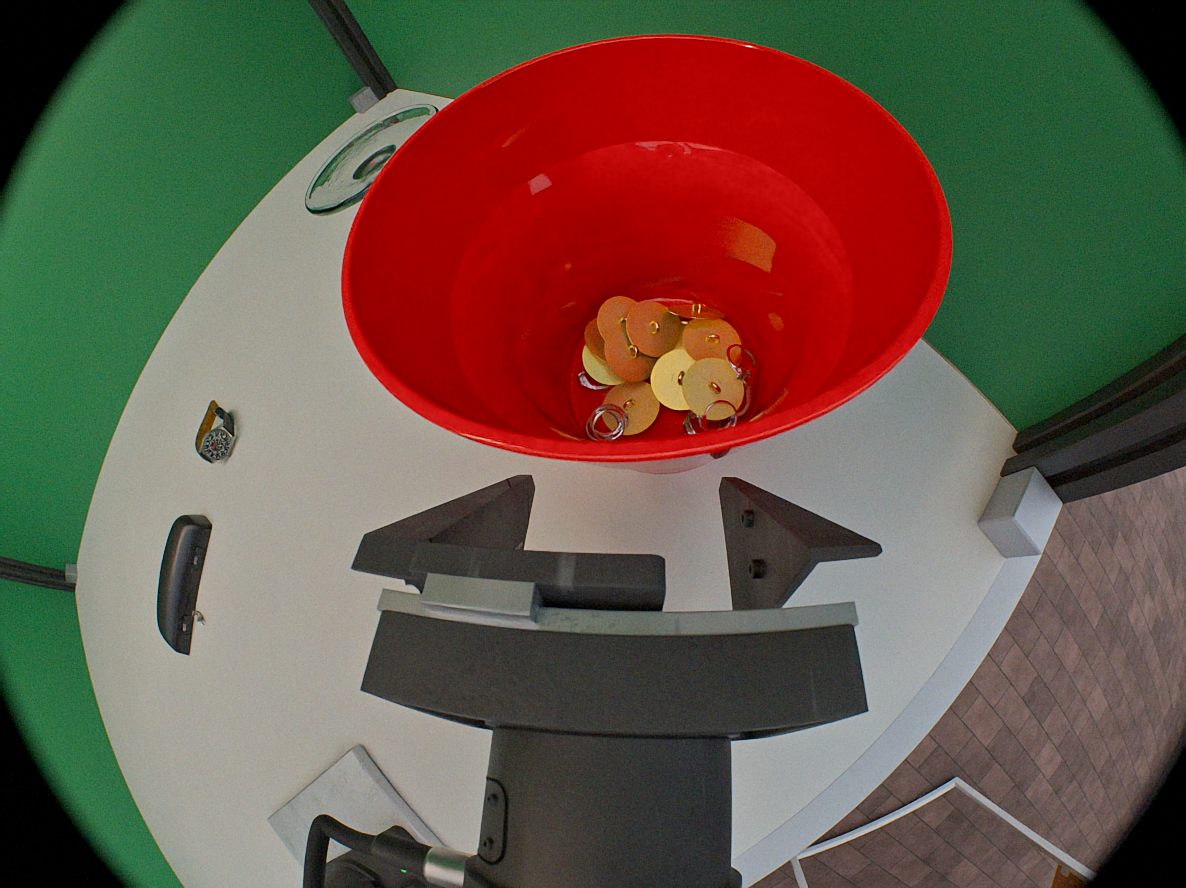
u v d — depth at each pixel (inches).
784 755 6.86
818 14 4.11
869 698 6.83
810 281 5.91
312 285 13.88
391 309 4.51
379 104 19.12
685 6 5.70
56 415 11.71
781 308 7.25
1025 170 3.48
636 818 2.01
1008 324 6.03
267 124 15.56
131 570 12.86
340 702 8.90
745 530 5.23
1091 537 29.51
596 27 7.72
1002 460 7.48
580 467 9.53
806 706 2.29
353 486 10.63
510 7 8.40
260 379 13.05
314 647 9.50
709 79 4.95
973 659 6.49
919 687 6.60
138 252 13.36
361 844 2.28
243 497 11.61
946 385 8.31
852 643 2.55
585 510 9.23
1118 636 23.28
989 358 7.12
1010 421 7.56
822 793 6.43
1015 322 5.82
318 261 14.32
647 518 8.93
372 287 4.27
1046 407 6.18
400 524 3.84
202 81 9.72
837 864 26.67
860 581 7.64
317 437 11.44
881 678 6.91
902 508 7.85
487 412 4.97
